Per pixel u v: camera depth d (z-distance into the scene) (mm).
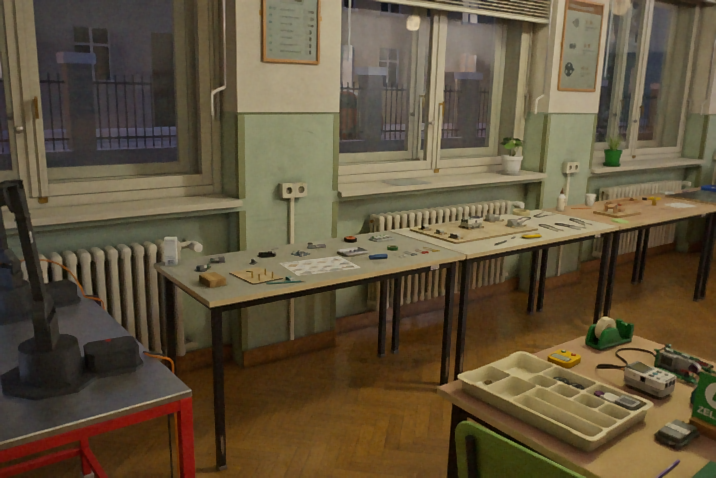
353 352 3638
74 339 1425
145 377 1433
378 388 3208
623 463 1333
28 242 1317
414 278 4032
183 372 3323
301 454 2611
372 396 3123
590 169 4905
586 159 4846
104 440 2665
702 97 5872
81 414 1263
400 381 3292
